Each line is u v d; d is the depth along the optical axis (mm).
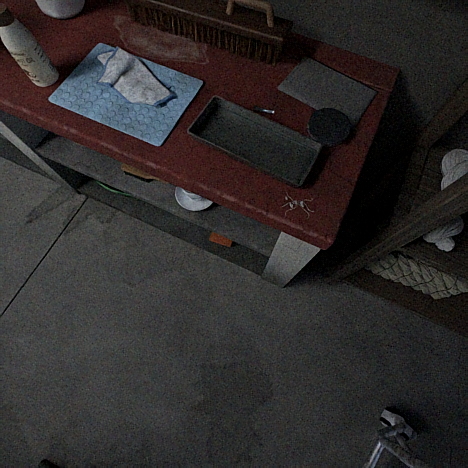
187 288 1314
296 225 619
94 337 1239
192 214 1035
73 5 792
